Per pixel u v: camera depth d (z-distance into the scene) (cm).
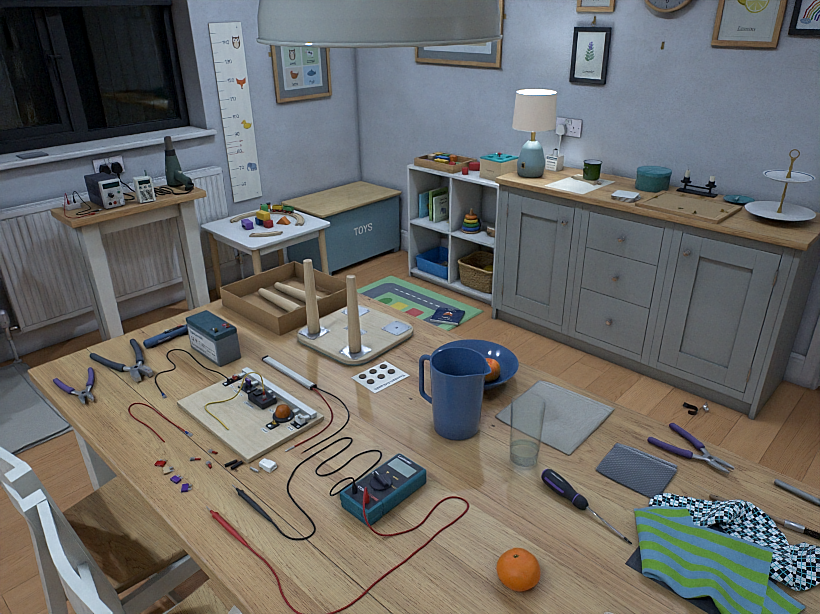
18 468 109.6
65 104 313.0
